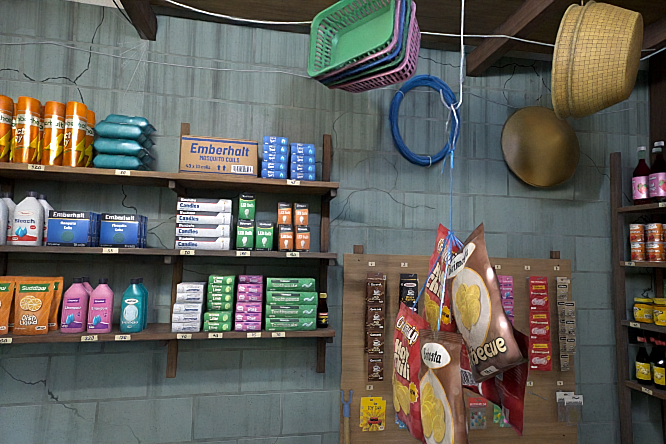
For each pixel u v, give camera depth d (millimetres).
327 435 1817
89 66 1753
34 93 1709
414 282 1827
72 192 1706
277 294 1587
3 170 1473
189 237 1545
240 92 1859
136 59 1780
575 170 2083
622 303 2040
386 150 1965
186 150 1566
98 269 1701
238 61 1869
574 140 2075
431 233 1976
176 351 1707
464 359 687
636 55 1292
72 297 1487
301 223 1694
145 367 1706
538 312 1922
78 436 1648
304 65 1922
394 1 1161
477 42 1942
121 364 1692
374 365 1761
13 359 1626
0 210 1448
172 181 1559
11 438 1608
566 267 2054
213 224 1565
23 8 1726
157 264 1745
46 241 1459
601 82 1237
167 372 1695
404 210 1962
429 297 761
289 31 1923
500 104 2092
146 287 1729
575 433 1996
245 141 1608
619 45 1194
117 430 1672
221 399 1750
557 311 2028
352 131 1941
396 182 1963
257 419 1770
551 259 2043
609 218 2156
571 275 2093
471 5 1663
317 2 1663
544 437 1966
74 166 1499
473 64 1996
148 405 1698
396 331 772
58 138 1520
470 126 2055
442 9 1692
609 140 2191
